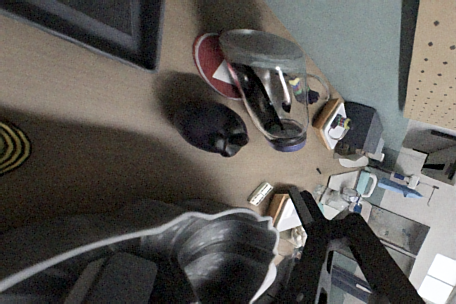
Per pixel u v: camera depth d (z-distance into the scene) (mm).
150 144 150
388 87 323
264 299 2116
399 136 829
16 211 105
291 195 95
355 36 210
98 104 119
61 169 114
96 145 124
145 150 149
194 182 195
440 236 1733
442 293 1910
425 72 210
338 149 601
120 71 123
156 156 157
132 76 128
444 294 1905
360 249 69
